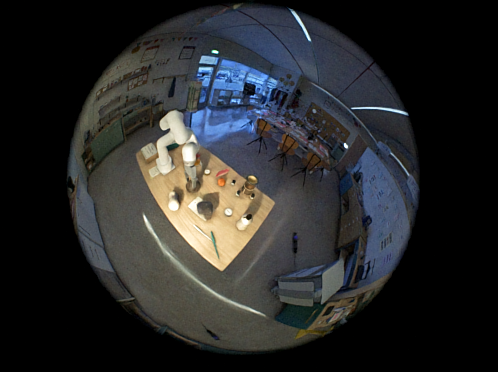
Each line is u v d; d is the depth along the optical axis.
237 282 1.026
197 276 0.943
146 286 0.440
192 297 0.681
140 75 0.885
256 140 3.129
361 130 4.210
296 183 2.572
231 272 1.112
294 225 1.825
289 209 2.027
